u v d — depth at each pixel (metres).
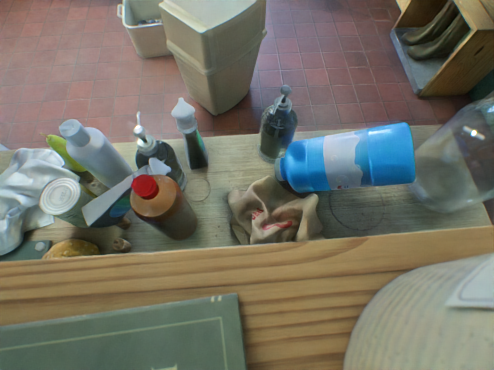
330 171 0.496
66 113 1.631
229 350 0.141
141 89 1.707
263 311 0.168
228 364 0.138
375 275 0.177
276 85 1.730
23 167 0.587
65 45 1.856
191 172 0.624
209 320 0.146
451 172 0.632
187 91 1.703
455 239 0.187
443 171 0.633
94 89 1.705
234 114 1.638
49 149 0.645
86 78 1.740
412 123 1.629
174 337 0.143
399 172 0.451
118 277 0.175
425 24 1.878
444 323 0.093
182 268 0.178
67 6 2.019
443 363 0.083
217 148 0.650
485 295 0.084
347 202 0.600
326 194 0.607
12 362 0.137
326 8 2.033
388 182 0.476
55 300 0.169
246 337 0.163
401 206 0.598
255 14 1.164
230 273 0.177
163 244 0.560
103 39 1.881
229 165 0.632
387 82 1.753
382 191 0.611
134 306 0.169
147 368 0.137
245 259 0.181
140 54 1.787
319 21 1.974
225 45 1.155
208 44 1.115
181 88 1.712
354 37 1.913
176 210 0.412
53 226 0.572
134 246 0.558
